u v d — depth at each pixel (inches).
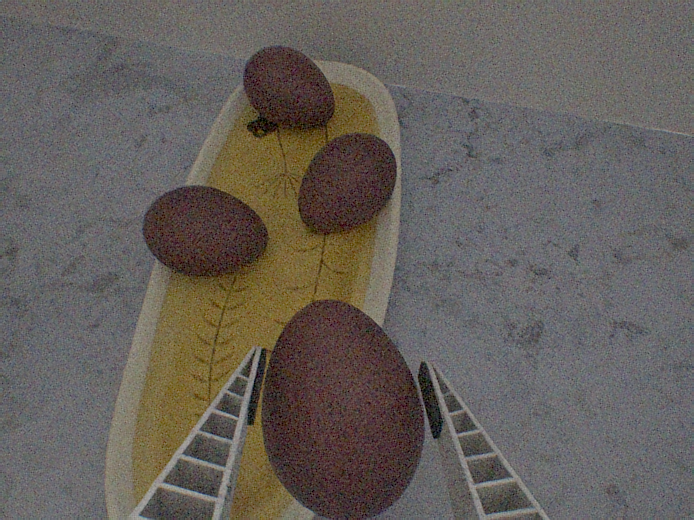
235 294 13.73
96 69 19.96
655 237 14.79
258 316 13.35
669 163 16.29
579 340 13.17
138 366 12.28
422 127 17.59
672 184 15.83
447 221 15.38
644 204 15.45
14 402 12.82
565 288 14.00
